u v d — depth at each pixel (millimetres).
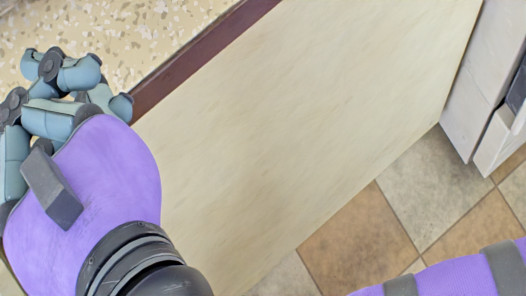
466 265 498
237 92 944
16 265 582
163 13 735
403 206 1653
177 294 520
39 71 619
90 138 578
